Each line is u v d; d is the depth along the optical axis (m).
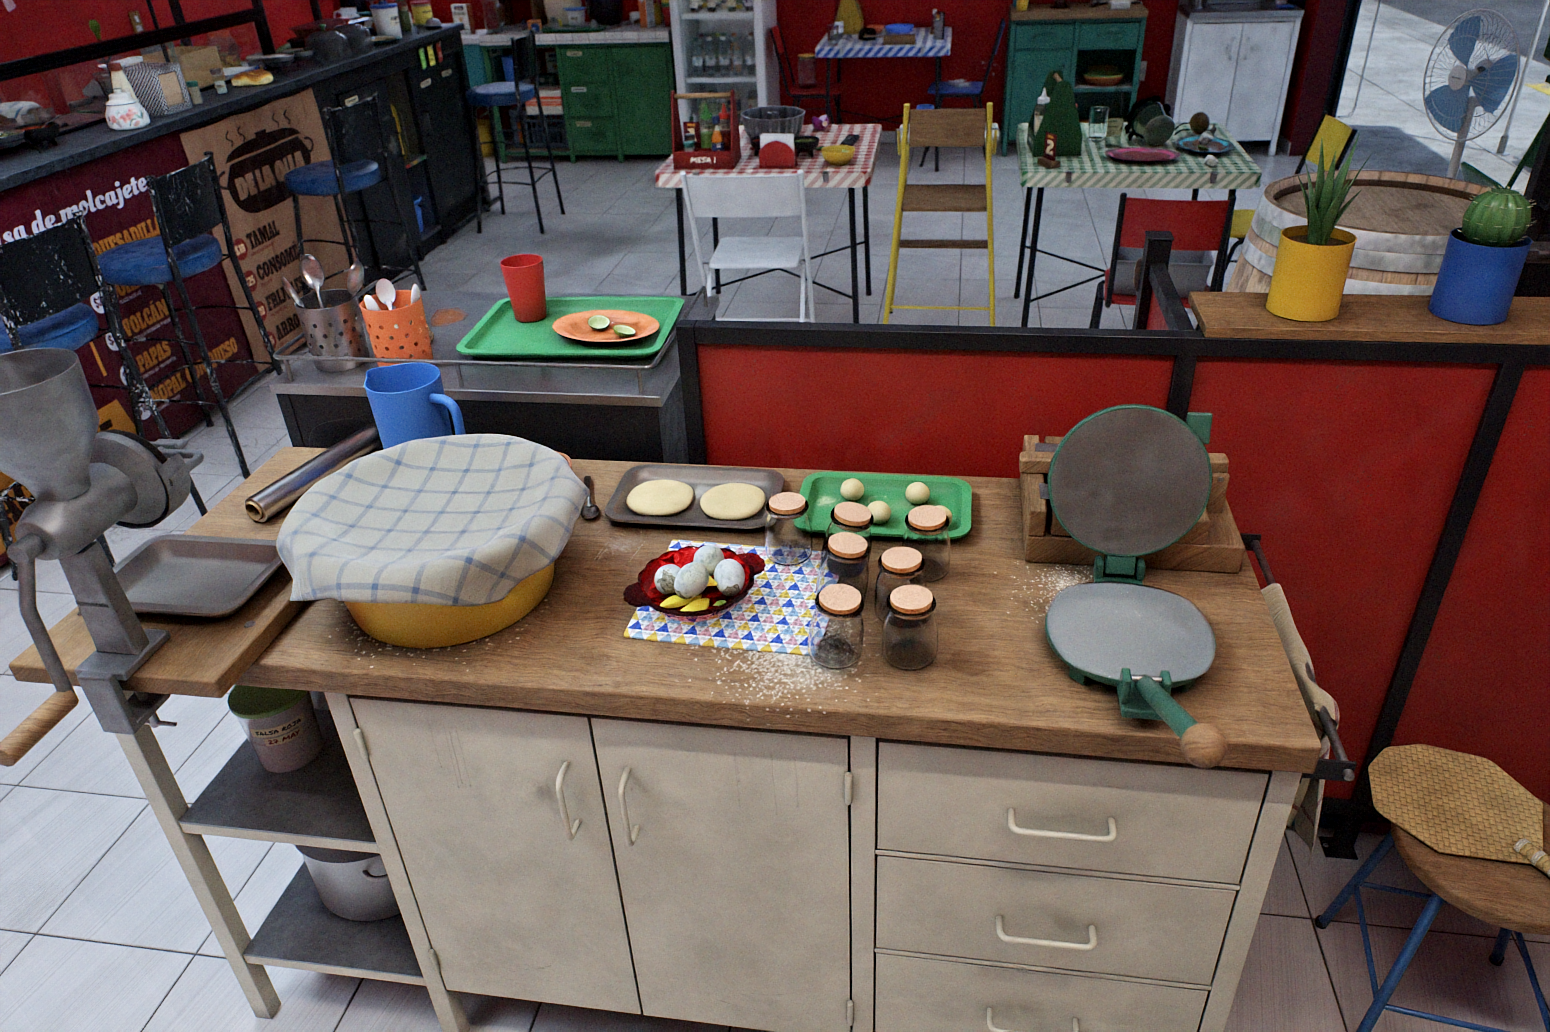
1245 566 1.442
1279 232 2.536
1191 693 1.232
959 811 1.322
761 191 3.595
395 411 1.584
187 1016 1.871
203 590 1.438
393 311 1.806
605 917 1.551
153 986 1.925
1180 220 3.139
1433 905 1.541
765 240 4.100
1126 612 1.312
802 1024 1.613
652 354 1.899
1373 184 2.793
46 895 2.110
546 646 1.355
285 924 1.815
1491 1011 1.782
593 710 1.295
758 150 4.036
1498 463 1.606
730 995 1.602
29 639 2.839
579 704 1.294
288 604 1.413
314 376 1.876
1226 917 1.347
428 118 5.501
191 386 3.843
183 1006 1.888
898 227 3.991
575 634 1.374
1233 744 1.165
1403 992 1.817
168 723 1.373
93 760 2.433
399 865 1.565
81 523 1.203
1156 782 1.246
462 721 1.381
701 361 1.729
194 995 1.906
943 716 1.215
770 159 3.886
